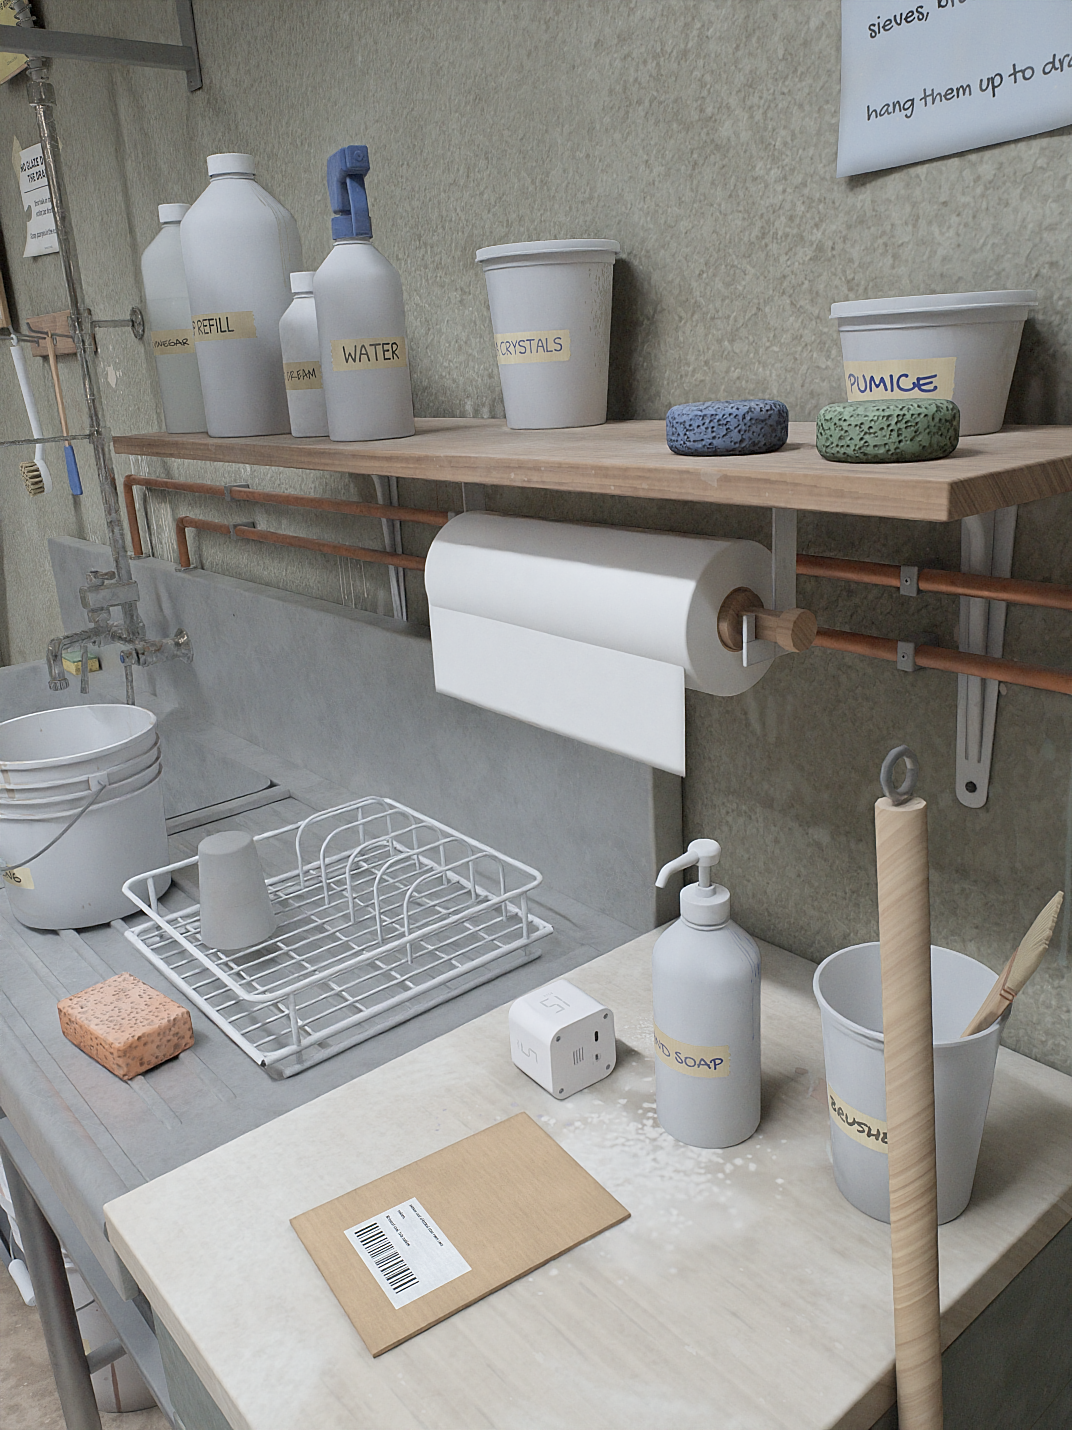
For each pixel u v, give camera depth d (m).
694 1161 0.762
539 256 0.896
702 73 0.868
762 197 0.853
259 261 1.052
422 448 0.836
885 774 0.511
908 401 0.586
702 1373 0.605
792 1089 0.828
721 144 0.870
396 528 1.349
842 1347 0.616
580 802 1.130
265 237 1.050
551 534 0.805
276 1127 0.821
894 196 0.773
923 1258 0.570
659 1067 0.781
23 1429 1.619
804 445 0.687
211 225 1.038
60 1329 1.420
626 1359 0.616
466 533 0.869
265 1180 0.768
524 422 0.956
